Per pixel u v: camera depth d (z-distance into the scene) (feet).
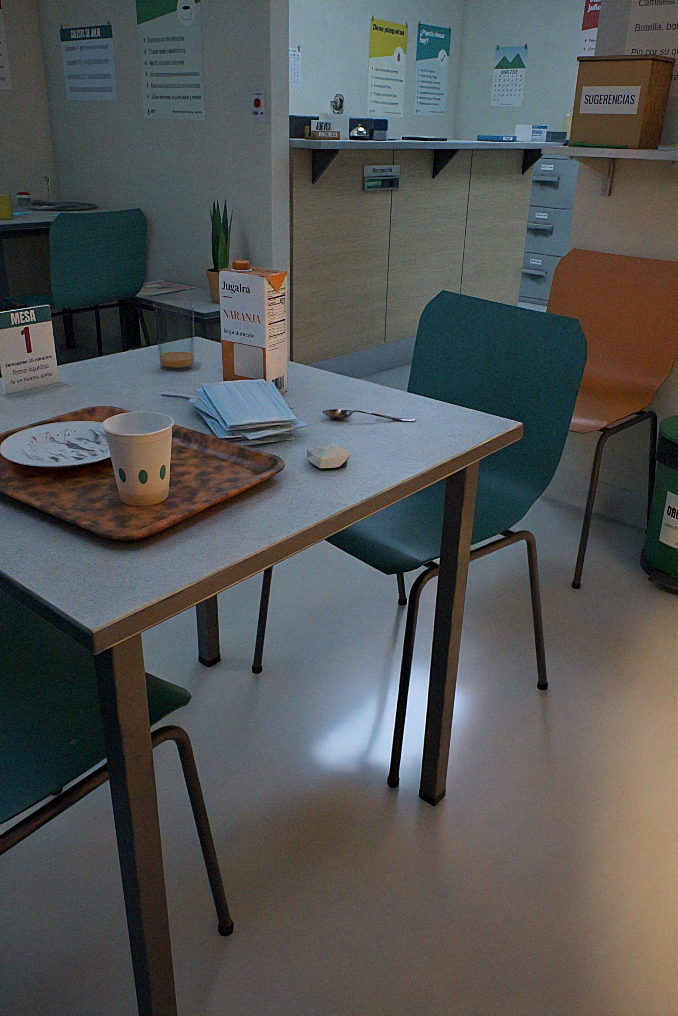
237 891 4.327
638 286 7.650
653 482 7.972
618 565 7.702
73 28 12.241
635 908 4.298
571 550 7.953
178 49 10.914
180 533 2.815
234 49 10.271
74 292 10.299
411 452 3.575
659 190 7.420
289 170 10.829
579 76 7.084
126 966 3.928
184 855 4.530
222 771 5.123
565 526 8.433
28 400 4.086
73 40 12.327
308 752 5.299
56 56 12.727
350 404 4.166
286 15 9.920
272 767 5.167
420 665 6.188
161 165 11.860
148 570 2.579
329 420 3.932
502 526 5.034
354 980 3.894
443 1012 3.765
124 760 2.724
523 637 6.566
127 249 10.584
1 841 2.860
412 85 19.718
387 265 12.853
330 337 12.339
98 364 4.717
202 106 10.938
